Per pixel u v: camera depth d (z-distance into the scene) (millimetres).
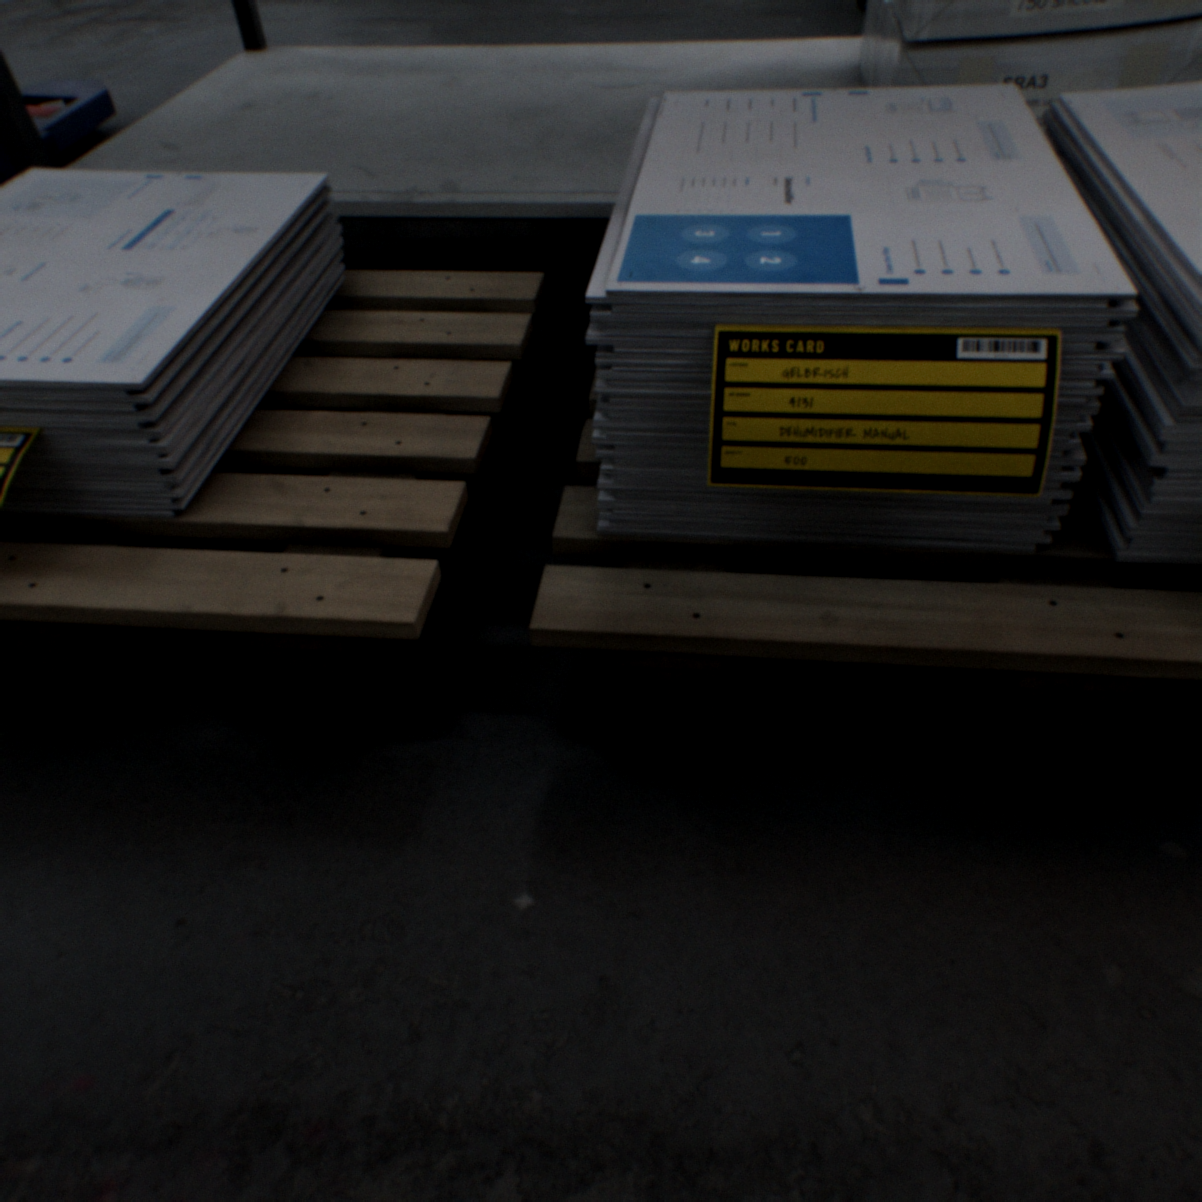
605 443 738
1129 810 745
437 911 704
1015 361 640
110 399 762
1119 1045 619
